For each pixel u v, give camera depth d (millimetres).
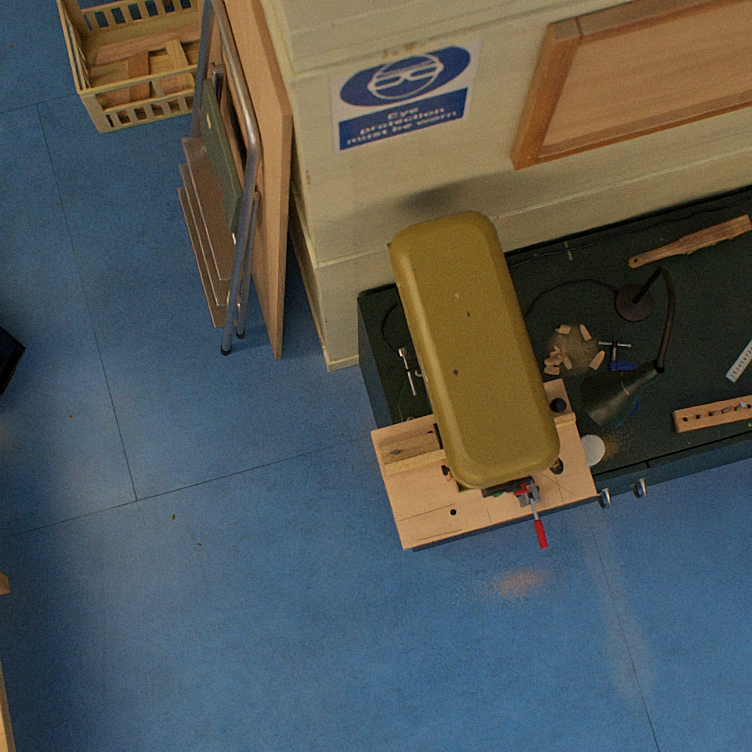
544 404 2744
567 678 4209
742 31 2432
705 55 2498
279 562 4263
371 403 4216
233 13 2817
